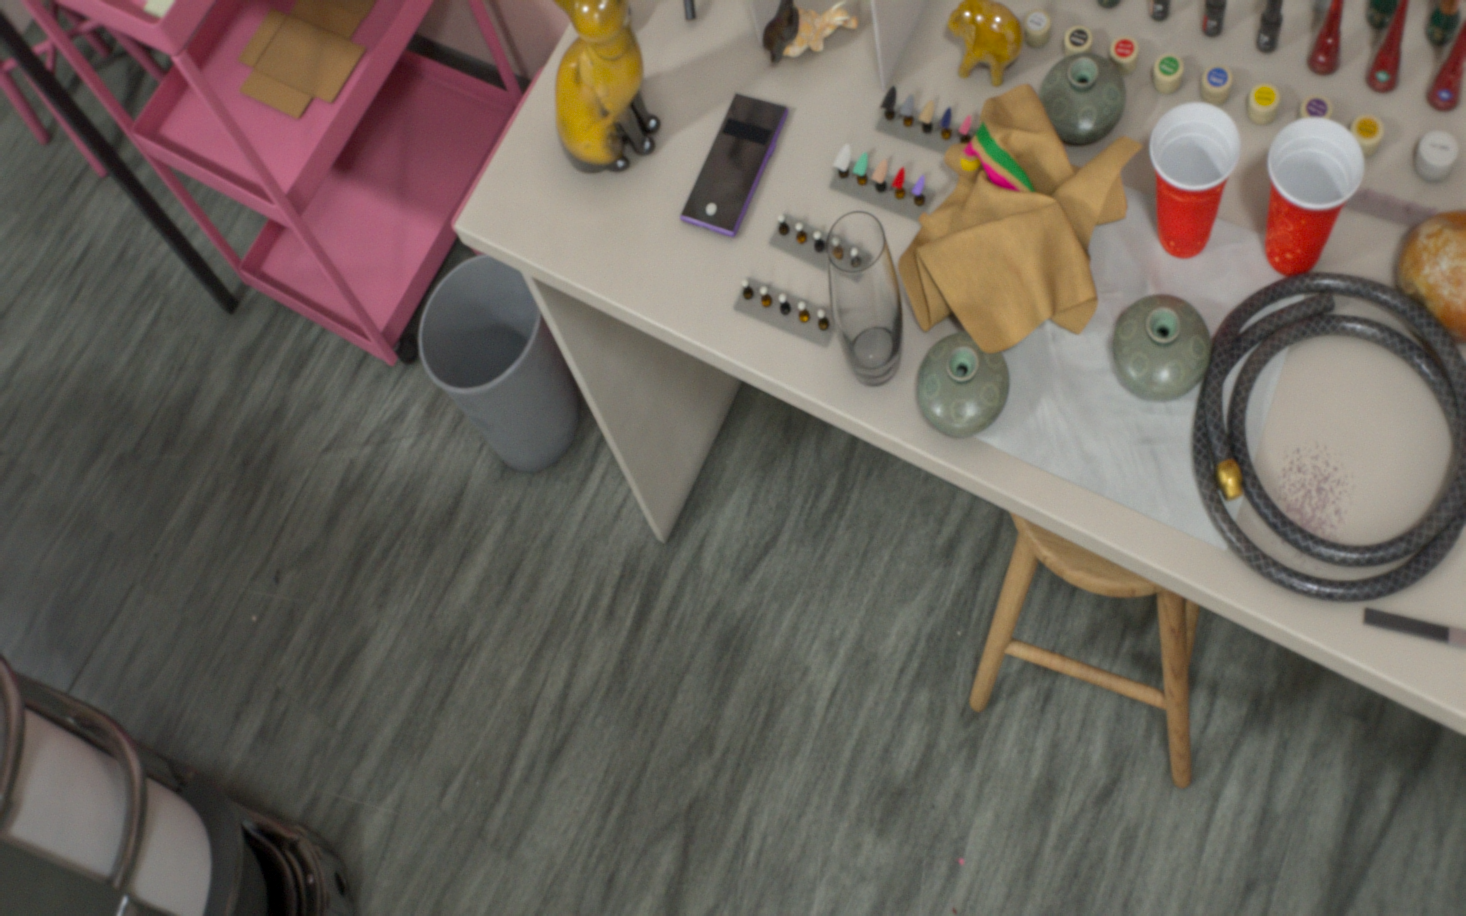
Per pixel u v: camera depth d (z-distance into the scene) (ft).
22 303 8.682
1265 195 3.911
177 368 8.110
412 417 7.516
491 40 7.352
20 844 4.385
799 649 6.370
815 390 4.010
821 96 4.480
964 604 6.262
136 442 7.943
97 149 6.996
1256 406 3.644
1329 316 3.649
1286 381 3.655
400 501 7.296
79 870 4.656
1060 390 3.808
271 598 7.239
